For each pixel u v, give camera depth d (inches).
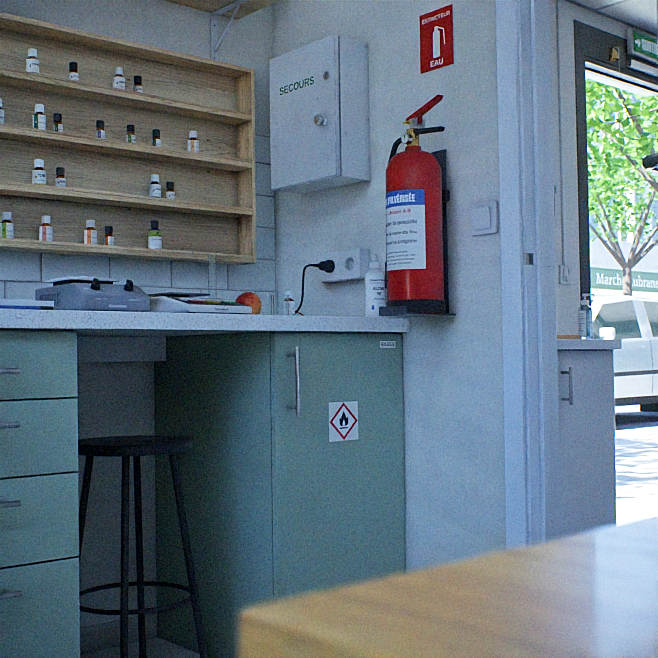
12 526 75.87
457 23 99.71
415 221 95.78
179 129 113.20
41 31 100.45
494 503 95.52
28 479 76.87
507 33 94.19
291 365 94.81
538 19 94.79
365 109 109.11
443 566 10.12
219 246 116.41
